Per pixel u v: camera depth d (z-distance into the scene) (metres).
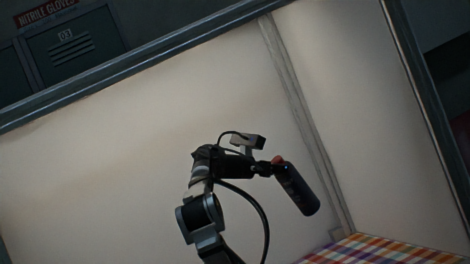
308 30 2.836
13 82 2.998
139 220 2.988
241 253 3.077
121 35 3.090
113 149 2.967
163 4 3.589
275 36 3.074
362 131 2.764
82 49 3.057
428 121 2.261
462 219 2.306
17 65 3.002
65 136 2.928
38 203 2.904
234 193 3.073
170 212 3.015
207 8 3.634
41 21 3.164
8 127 1.993
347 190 3.072
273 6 2.154
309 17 2.790
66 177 2.927
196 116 3.041
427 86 2.257
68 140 2.930
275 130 3.112
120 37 3.093
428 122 2.263
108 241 2.960
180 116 3.026
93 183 2.950
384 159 2.697
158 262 3.003
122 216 2.973
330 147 3.058
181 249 3.023
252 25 3.094
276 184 3.112
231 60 3.074
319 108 3.010
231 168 2.362
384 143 2.653
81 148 2.941
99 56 3.071
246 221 3.083
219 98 3.062
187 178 3.031
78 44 3.053
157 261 3.002
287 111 3.124
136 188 2.986
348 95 2.753
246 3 2.137
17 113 1.999
